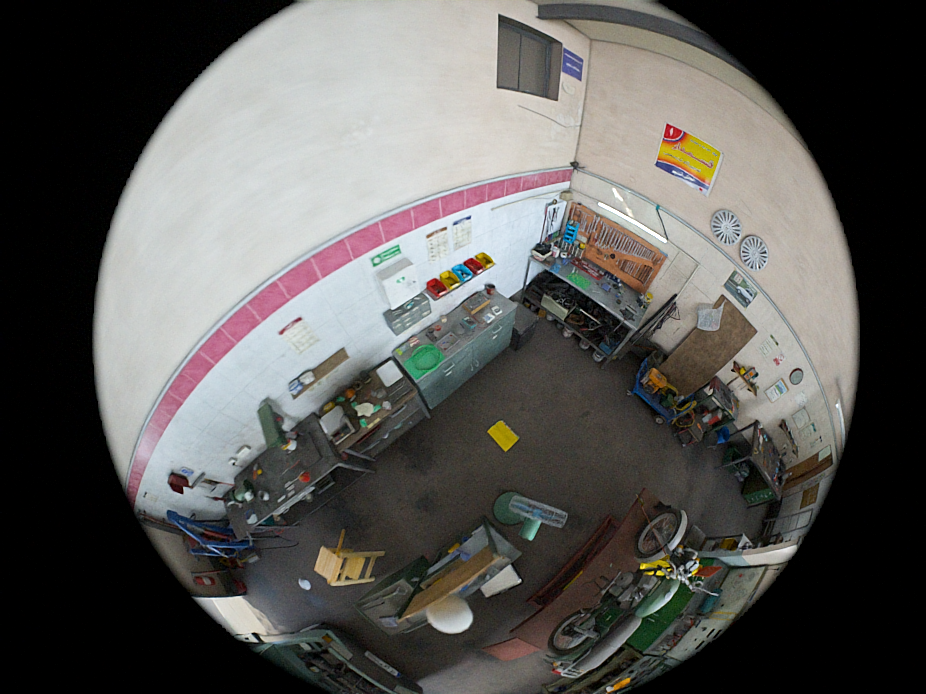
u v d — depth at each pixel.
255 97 0.266
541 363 3.252
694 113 0.760
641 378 2.776
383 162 1.076
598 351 3.130
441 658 0.806
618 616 0.583
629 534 1.484
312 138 0.684
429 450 2.555
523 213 2.361
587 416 2.784
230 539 1.031
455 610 0.603
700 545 1.300
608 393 2.961
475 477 2.382
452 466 2.453
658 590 0.570
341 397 2.016
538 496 2.234
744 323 1.549
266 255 0.907
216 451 1.037
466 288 2.543
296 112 0.507
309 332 1.431
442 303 2.409
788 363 1.003
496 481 2.354
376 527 1.957
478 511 2.149
